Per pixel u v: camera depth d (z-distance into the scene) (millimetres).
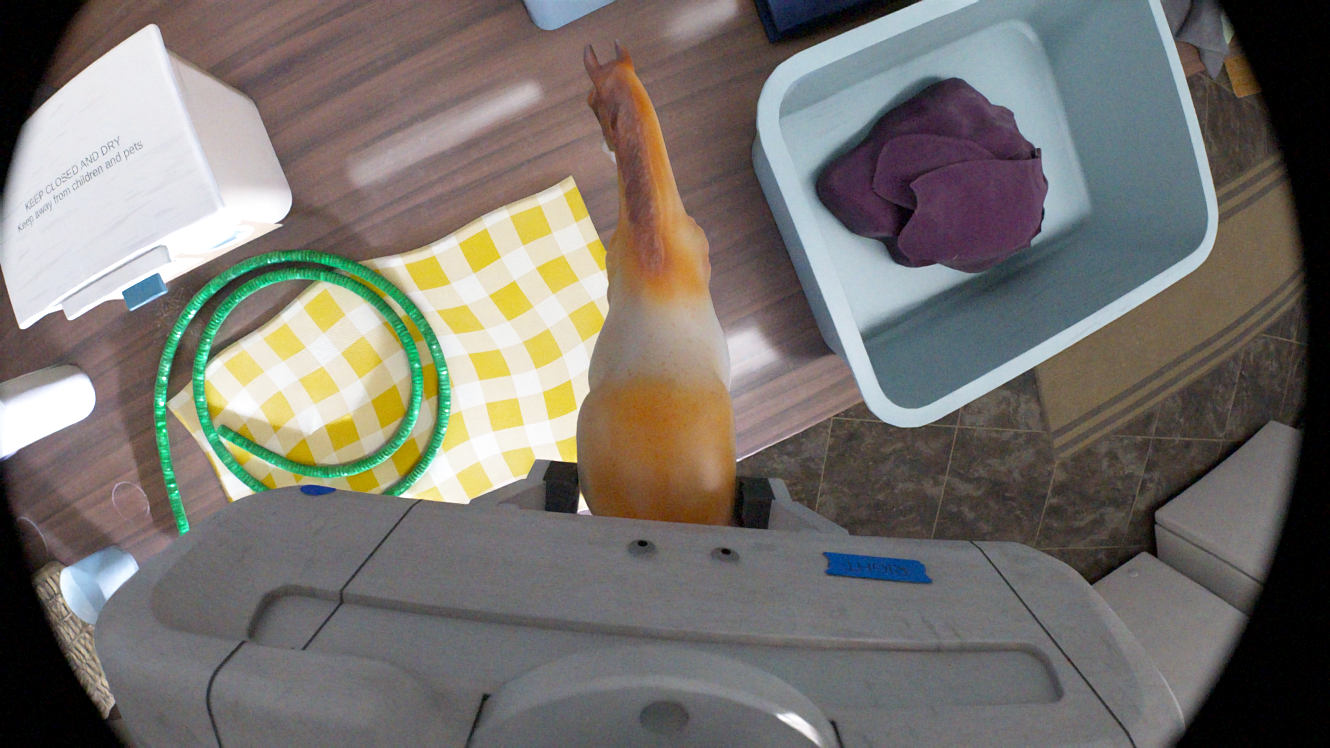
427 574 108
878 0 488
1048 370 1695
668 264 194
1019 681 92
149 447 504
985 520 1770
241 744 66
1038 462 1755
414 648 92
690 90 500
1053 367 1695
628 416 165
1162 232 476
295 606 98
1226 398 1811
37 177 327
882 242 536
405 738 67
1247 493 1616
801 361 554
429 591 103
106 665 67
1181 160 438
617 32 485
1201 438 1825
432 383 521
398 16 464
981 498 1754
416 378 508
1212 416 1815
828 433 1658
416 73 474
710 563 119
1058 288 493
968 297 551
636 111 195
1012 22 510
